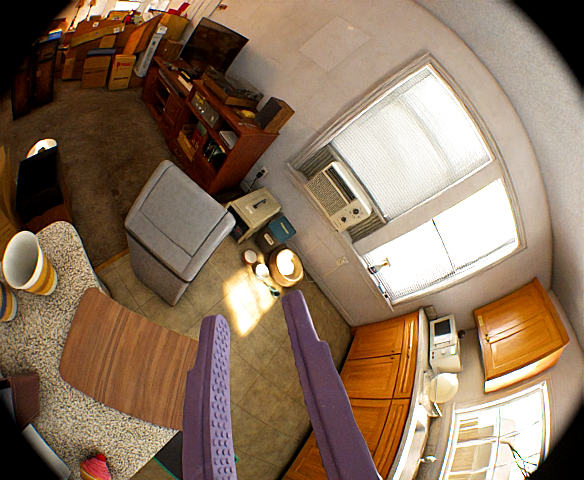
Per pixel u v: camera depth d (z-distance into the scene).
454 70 0.539
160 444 0.148
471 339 1.176
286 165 1.497
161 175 0.492
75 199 0.701
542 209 0.522
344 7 0.571
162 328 0.275
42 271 0.101
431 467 0.410
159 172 0.486
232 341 1.173
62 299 0.151
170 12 0.680
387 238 1.402
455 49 0.425
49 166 0.383
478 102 0.567
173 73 1.050
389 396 0.954
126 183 1.052
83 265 0.207
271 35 0.930
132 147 1.158
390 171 1.189
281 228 1.607
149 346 0.242
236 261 1.493
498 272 0.952
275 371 1.257
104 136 0.950
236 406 0.936
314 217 1.660
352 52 0.817
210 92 0.995
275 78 1.168
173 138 1.347
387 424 0.750
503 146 0.599
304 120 1.275
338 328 1.930
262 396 1.085
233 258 1.486
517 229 0.747
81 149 0.760
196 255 0.576
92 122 0.848
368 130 1.119
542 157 0.354
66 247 0.184
